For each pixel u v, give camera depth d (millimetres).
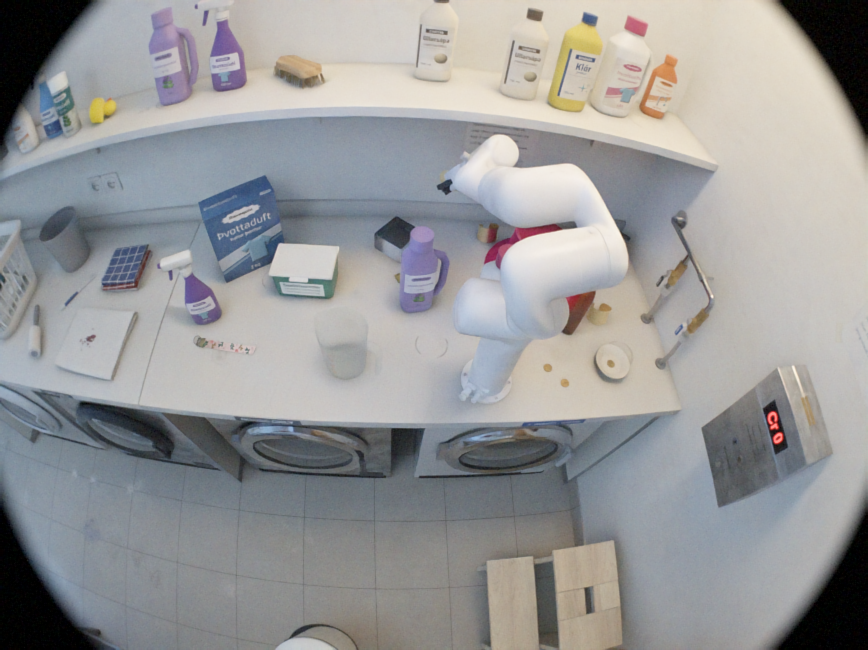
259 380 975
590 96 935
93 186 1066
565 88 796
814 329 576
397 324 1109
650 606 996
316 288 1086
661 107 903
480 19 821
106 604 1131
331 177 1212
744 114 717
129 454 1578
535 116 807
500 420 985
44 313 978
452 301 1169
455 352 1079
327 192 1258
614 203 1325
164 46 630
